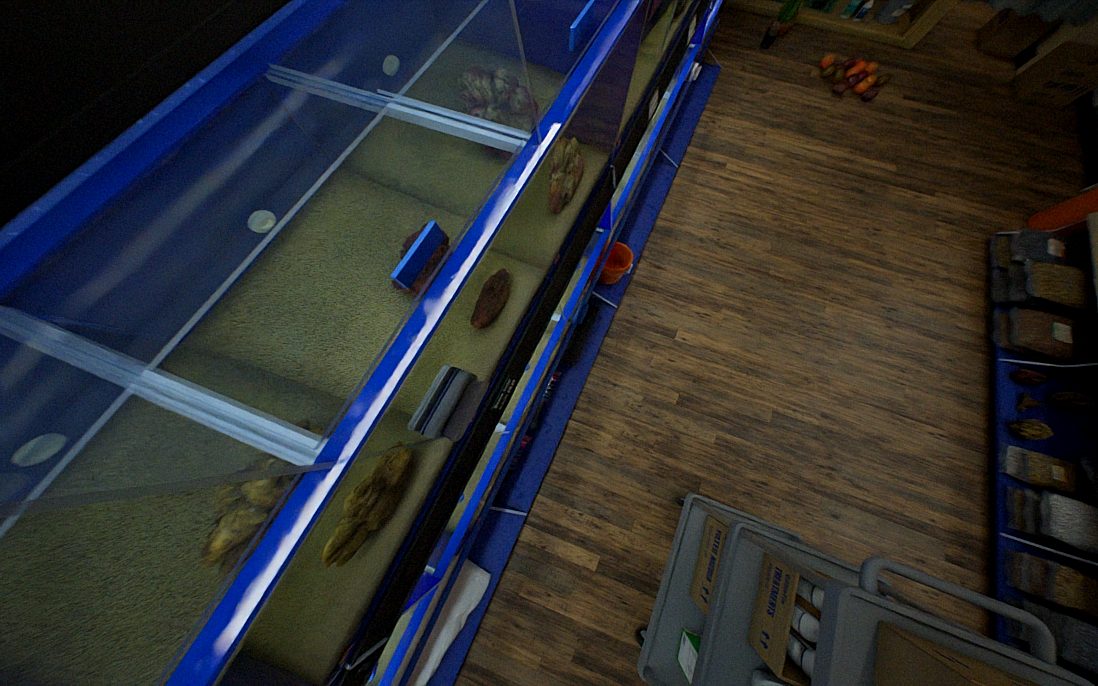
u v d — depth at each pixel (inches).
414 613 26.08
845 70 89.36
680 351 61.30
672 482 53.65
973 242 70.81
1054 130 82.87
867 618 22.50
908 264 68.64
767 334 62.76
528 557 49.76
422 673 40.33
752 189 74.73
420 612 26.11
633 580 49.00
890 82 88.00
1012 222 72.82
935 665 19.01
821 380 59.88
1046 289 57.36
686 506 47.20
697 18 40.05
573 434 55.93
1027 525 49.41
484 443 23.74
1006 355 60.20
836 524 51.98
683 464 54.61
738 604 33.51
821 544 51.01
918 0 92.71
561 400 56.05
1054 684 21.47
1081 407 54.59
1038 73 83.05
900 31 92.00
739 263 68.02
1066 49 78.88
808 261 68.47
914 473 54.75
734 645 32.38
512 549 50.08
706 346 61.72
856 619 22.47
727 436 56.26
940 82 88.35
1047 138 81.87
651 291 65.46
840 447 55.96
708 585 40.88
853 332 63.20
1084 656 40.15
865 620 22.46
